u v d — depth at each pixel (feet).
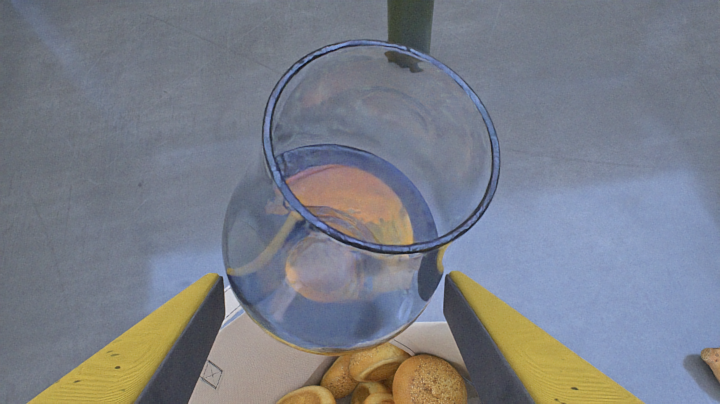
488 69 2.787
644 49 2.777
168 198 2.541
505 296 2.191
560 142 2.536
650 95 2.631
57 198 2.587
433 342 1.482
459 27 2.949
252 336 1.482
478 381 0.354
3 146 2.770
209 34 3.064
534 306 2.162
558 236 2.303
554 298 2.172
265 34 3.031
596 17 2.911
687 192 2.361
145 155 2.675
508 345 0.321
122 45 3.071
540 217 2.353
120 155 2.687
